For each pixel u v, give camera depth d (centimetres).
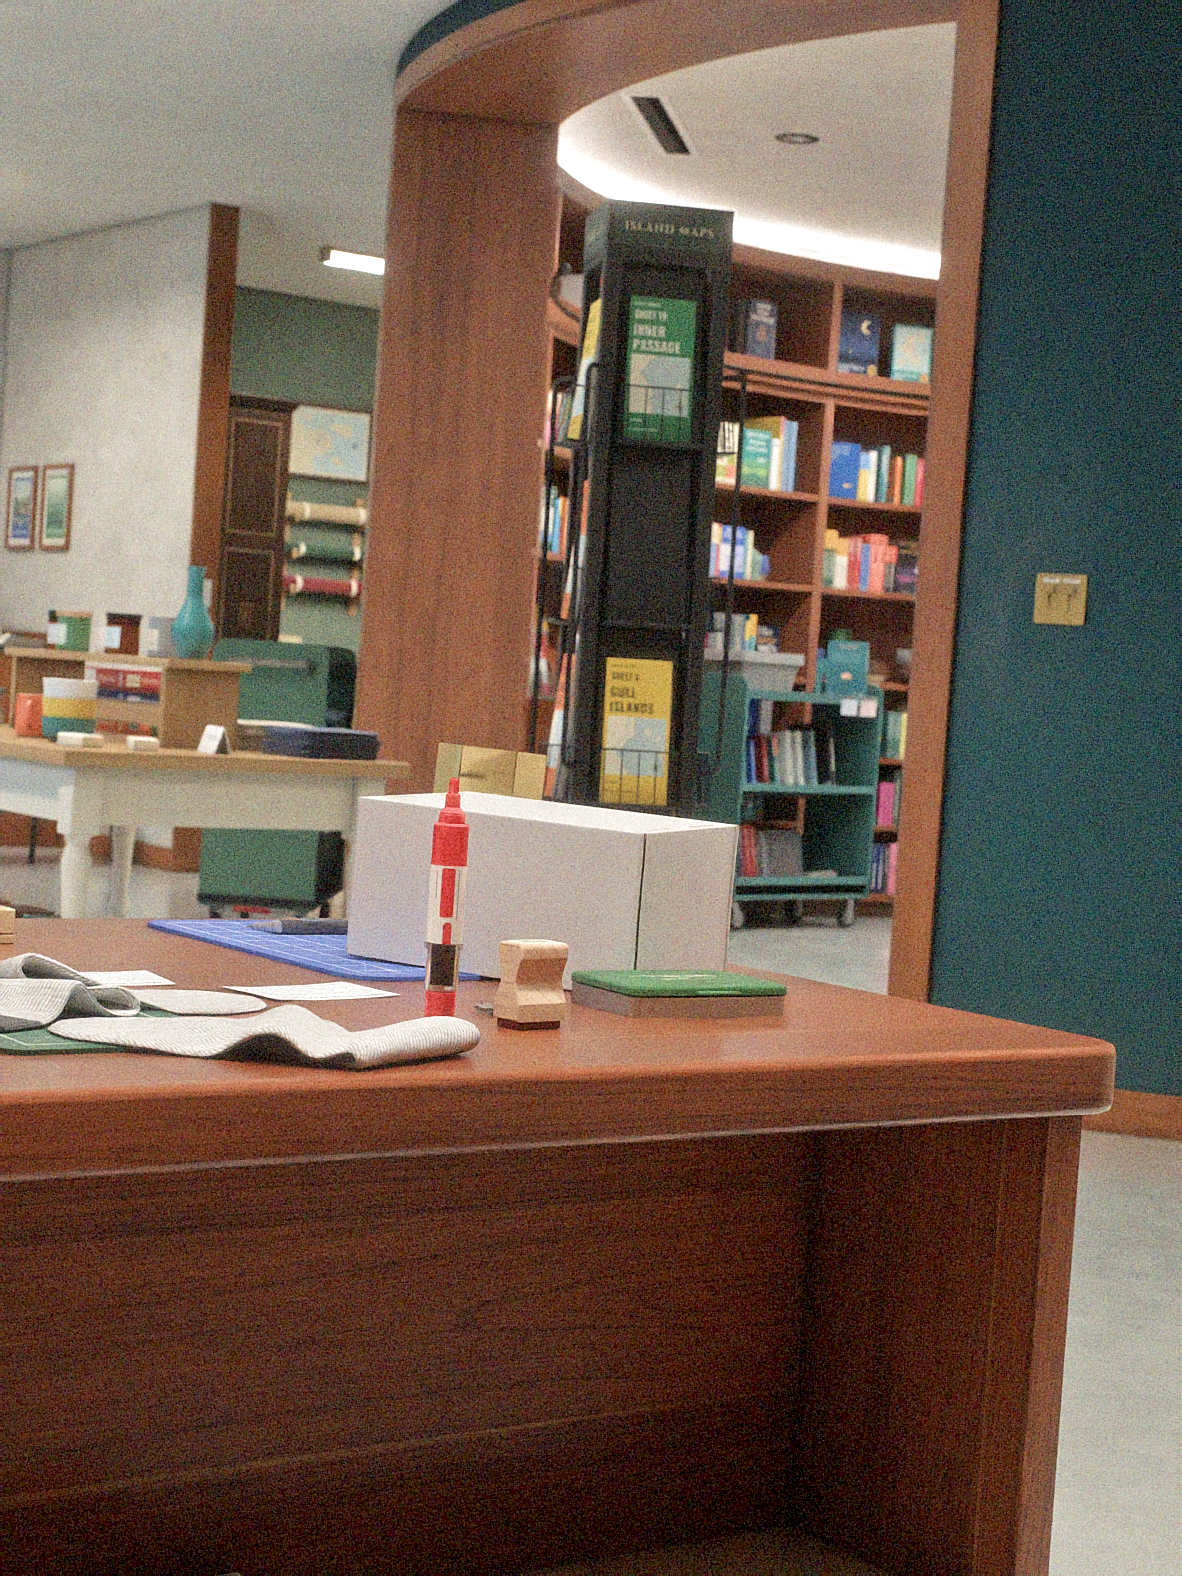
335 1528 146.2
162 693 551.7
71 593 1206.1
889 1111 138.9
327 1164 144.1
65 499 1211.8
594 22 683.4
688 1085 130.8
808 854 1084.7
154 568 1137.4
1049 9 593.0
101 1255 136.5
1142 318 585.1
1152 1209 502.0
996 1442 151.4
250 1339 142.1
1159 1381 372.7
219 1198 140.3
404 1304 147.8
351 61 826.7
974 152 599.8
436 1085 121.9
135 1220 137.5
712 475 420.1
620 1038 138.2
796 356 1101.1
